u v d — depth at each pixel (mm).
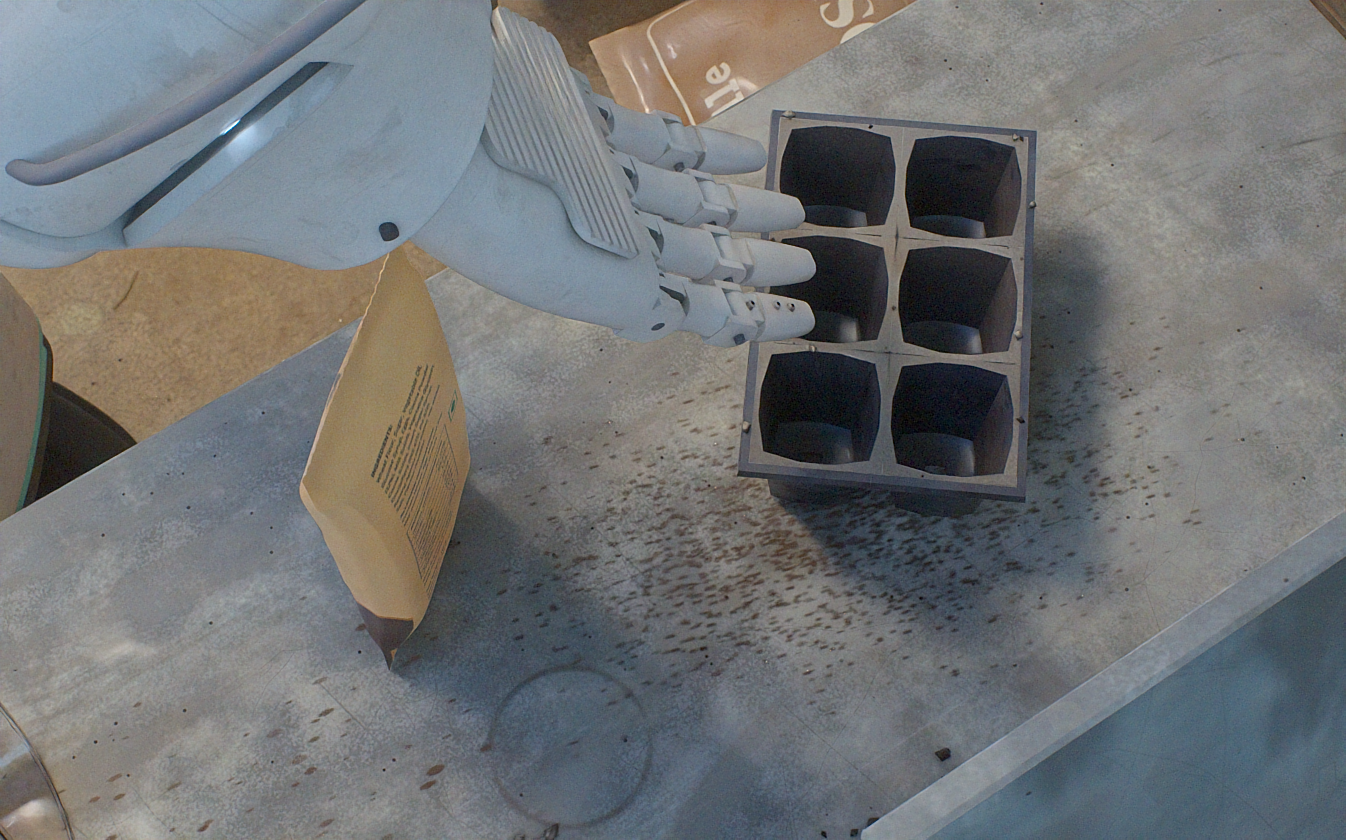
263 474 695
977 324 703
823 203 727
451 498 619
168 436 701
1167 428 693
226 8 340
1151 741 324
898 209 731
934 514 678
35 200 372
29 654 670
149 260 1710
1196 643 319
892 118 747
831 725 653
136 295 1696
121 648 670
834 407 681
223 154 391
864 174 707
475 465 694
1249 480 684
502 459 695
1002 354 651
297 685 663
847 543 678
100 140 362
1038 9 765
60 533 688
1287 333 707
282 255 431
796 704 656
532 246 461
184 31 346
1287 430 692
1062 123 744
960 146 689
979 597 670
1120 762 323
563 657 665
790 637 665
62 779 652
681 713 656
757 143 598
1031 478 687
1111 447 691
